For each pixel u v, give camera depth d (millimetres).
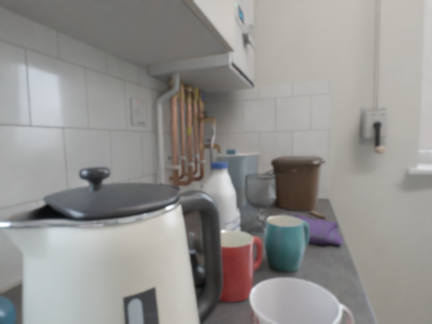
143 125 862
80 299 165
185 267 215
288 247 500
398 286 1083
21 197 498
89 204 177
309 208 956
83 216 167
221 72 873
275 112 1185
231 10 693
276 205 1016
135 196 196
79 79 625
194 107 1117
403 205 1051
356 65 1065
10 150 478
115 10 486
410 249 1056
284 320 312
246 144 1244
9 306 264
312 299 298
